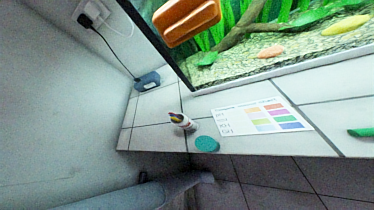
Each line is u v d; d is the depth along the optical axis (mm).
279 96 197
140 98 470
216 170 758
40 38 323
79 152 304
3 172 200
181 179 512
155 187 370
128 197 282
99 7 314
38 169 234
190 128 228
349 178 482
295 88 192
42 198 225
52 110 288
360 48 158
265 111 197
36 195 221
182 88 355
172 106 337
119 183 364
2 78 238
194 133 252
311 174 541
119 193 285
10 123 225
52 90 303
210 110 260
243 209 601
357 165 488
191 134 254
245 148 187
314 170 542
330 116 154
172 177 497
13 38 275
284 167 599
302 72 199
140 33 387
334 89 166
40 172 235
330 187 496
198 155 873
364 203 438
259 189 607
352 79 161
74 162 288
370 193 442
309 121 162
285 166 599
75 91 352
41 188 229
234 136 205
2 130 215
